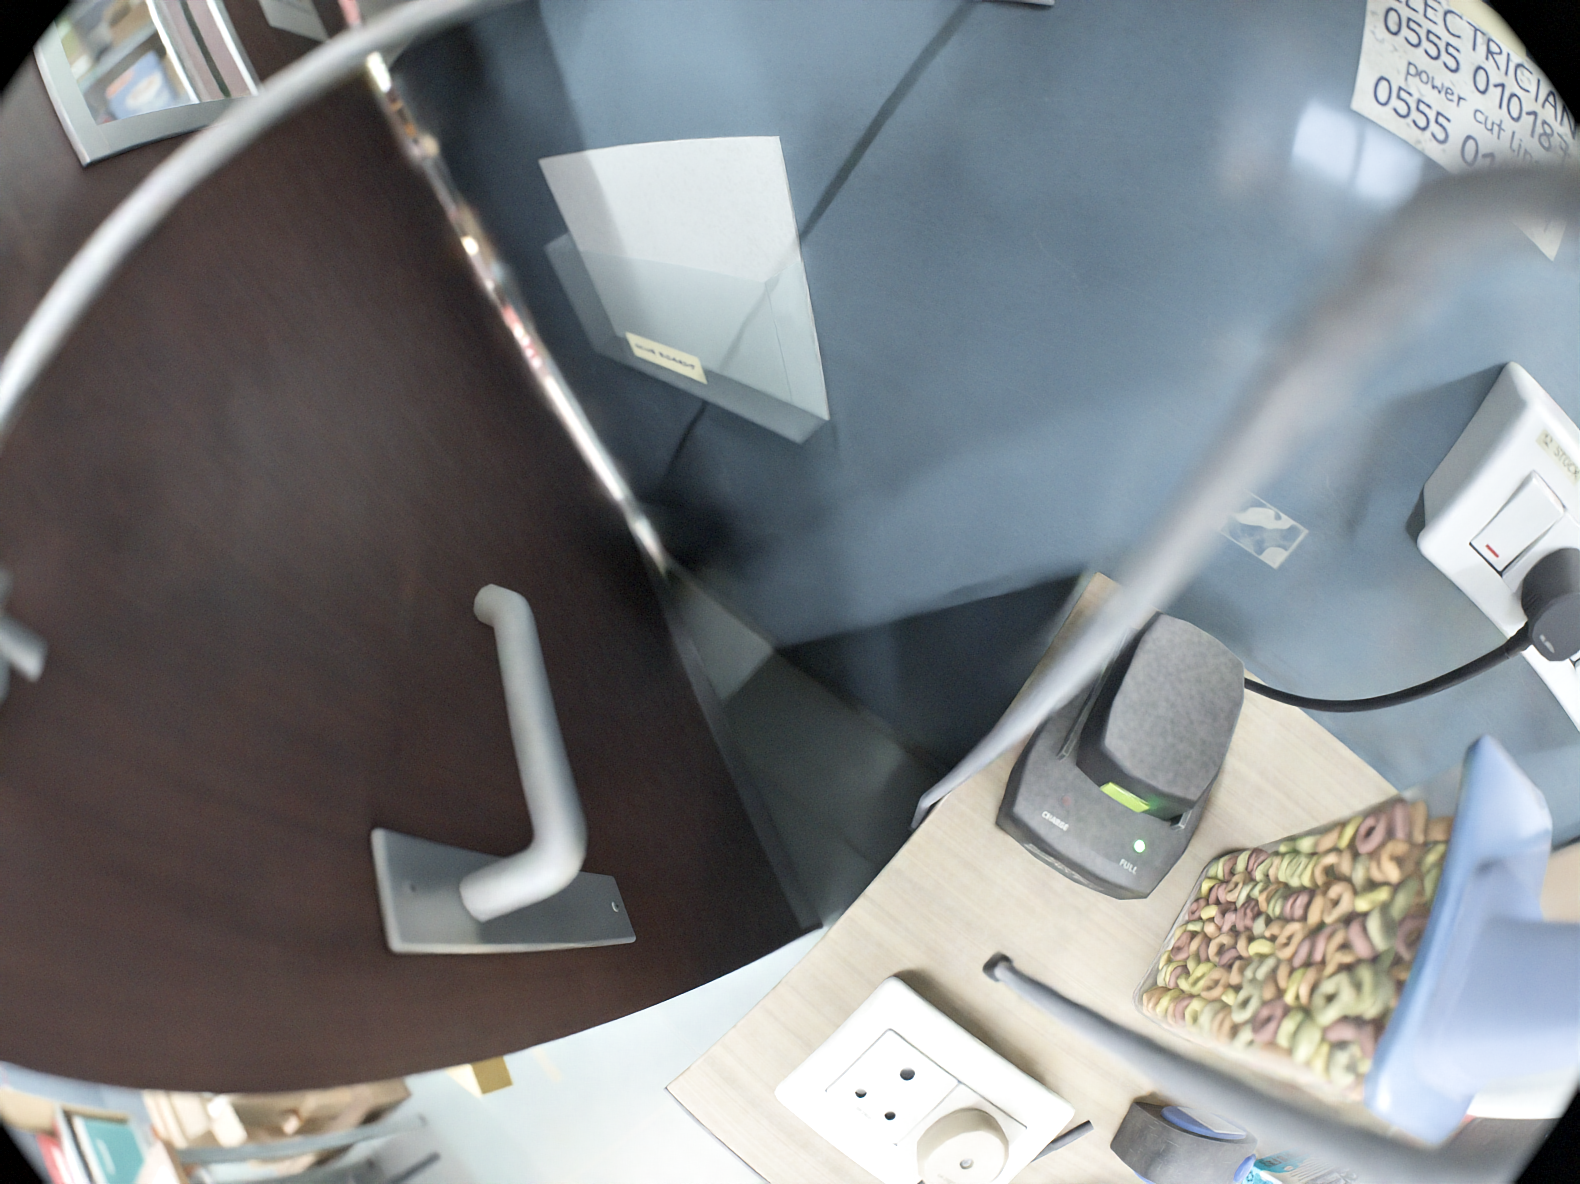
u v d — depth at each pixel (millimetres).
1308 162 89
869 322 334
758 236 330
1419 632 158
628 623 730
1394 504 144
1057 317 234
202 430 115
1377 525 157
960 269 253
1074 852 224
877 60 175
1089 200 173
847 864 1043
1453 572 105
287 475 163
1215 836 244
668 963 298
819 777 1148
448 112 416
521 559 423
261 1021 64
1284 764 250
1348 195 84
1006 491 365
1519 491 64
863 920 270
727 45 208
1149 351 209
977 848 278
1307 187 96
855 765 1146
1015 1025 223
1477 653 125
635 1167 750
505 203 524
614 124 314
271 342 165
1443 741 163
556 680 380
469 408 440
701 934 381
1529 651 76
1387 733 204
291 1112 587
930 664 699
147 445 88
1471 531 91
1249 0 54
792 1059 236
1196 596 290
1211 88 95
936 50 155
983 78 155
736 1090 230
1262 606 249
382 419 264
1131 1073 190
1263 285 141
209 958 61
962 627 562
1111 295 202
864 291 315
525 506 498
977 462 365
